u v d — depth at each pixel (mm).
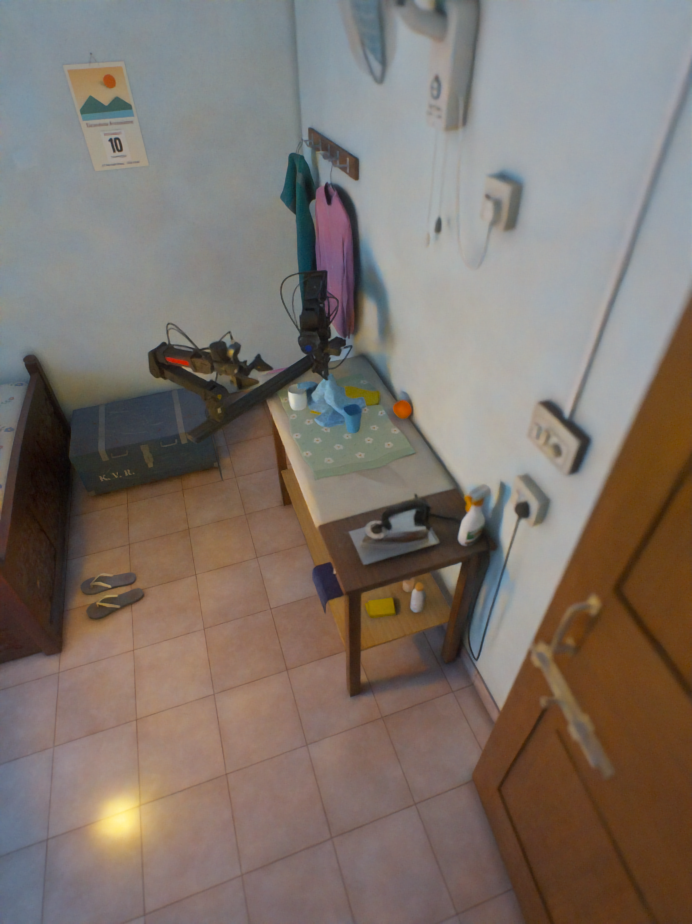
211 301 3037
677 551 730
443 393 1766
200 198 2675
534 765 1318
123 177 2511
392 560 1593
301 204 2545
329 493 1794
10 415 2652
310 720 2011
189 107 2418
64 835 1758
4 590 1918
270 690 2101
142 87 2318
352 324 2418
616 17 842
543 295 1166
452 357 1645
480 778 1754
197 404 3021
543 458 1307
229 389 3455
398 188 1733
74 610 2398
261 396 2184
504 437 1460
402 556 1603
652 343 920
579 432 1142
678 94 764
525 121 1094
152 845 1731
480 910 1588
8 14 2046
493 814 1684
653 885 905
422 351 1850
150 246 2744
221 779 1870
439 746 1931
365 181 1987
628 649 866
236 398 3506
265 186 2736
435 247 1586
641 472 768
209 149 2550
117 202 2569
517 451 1413
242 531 2719
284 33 2356
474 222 1357
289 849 1713
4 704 2088
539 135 1064
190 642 2265
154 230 2702
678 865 831
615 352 1005
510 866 1606
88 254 2675
